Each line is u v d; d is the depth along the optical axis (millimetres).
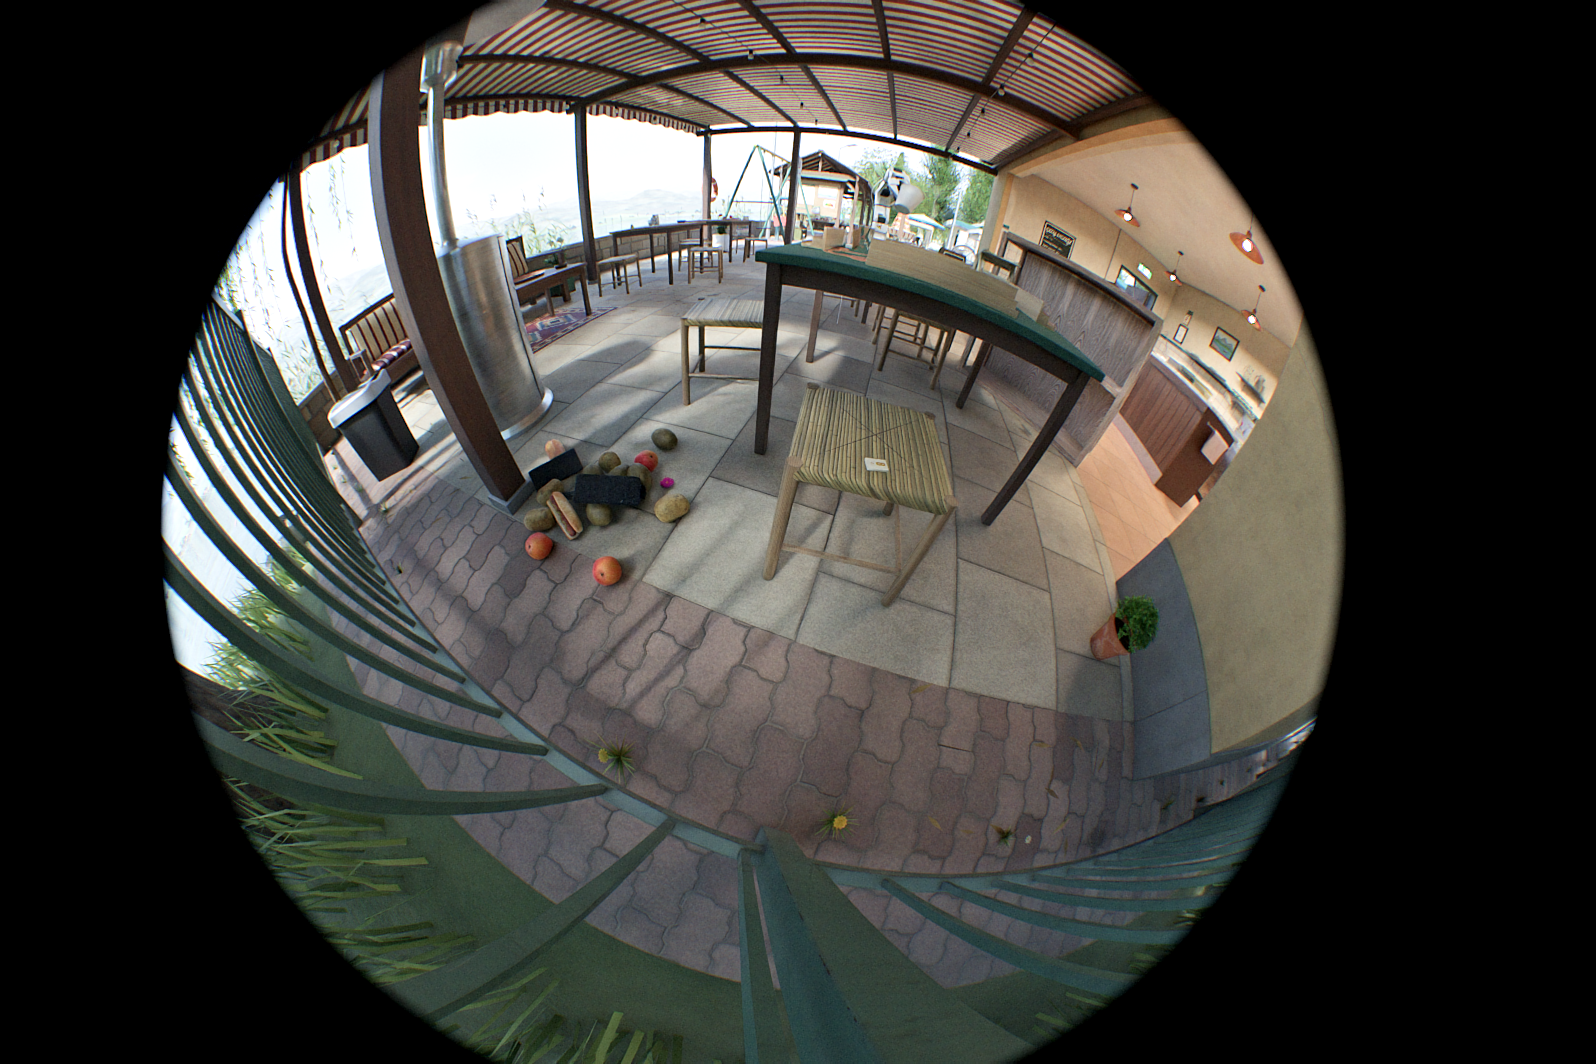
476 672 607
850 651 723
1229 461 942
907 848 442
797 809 511
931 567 870
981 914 291
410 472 1026
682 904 368
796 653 717
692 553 863
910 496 528
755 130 2689
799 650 722
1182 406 1006
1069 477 1230
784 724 621
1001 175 1955
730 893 392
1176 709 345
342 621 567
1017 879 256
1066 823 384
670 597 784
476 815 395
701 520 929
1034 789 474
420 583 723
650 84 1024
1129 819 301
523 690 605
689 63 859
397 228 205
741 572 837
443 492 956
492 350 874
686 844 455
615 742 570
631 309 2174
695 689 657
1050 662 682
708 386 1380
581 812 466
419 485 976
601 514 851
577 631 710
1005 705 623
